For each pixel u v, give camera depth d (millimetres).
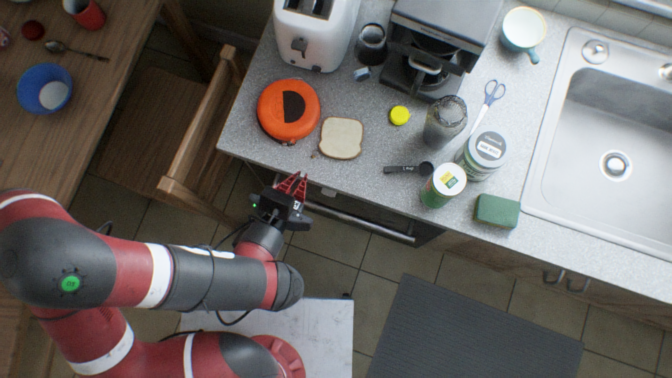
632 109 1372
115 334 844
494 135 1085
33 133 1411
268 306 860
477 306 2032
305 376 1245
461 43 949
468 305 2033
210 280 739
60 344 806
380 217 1560
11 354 1570
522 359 1989
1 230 626
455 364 1987
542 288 2050
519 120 1242
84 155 1398
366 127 1238
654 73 1265
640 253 1176
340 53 1205
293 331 1275
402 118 1229
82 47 1465
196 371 891
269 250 1025
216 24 2135
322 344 1269
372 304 2037
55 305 600
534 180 1209
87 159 1411
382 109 1247
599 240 1182
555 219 1188
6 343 1574
